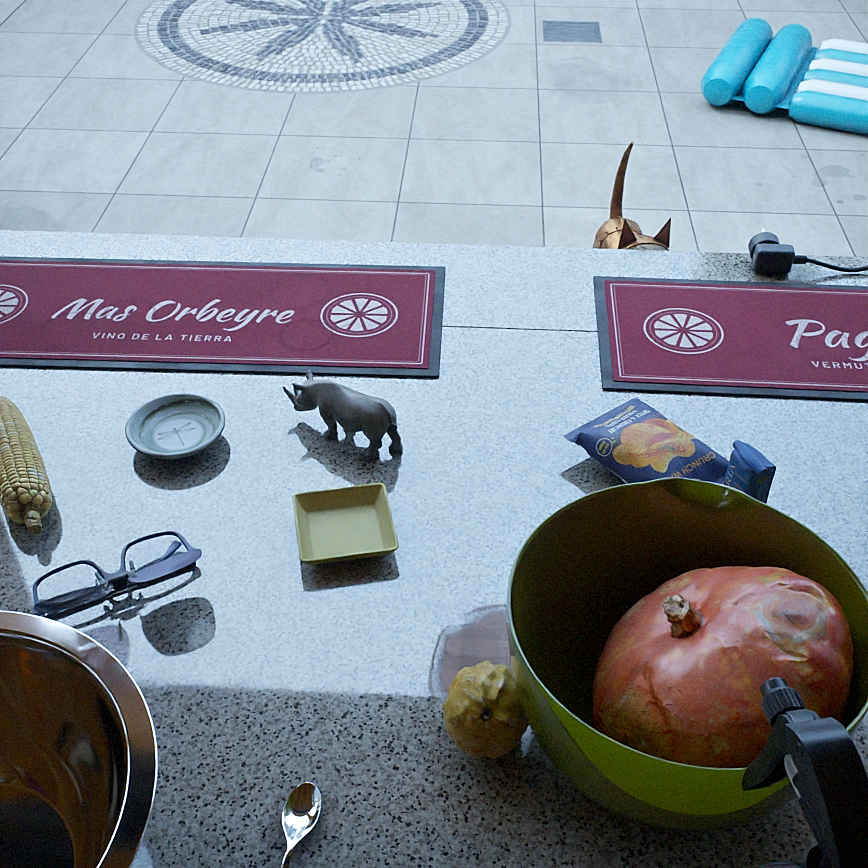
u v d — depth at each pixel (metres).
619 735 0.717
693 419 1.085
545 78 4.078
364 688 0.835
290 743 0.798
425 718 0.814
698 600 0.739
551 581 0.802
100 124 3.765
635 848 0.735
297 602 0.901
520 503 0.992
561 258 1.320
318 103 3.902
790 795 0.660
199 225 3.229
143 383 1.129
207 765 0.784
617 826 0.747
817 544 0.754
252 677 0.843
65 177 3.463
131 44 4.336
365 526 0.962
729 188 3.411
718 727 0.661
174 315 1.217
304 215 3.276
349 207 3.314
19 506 0.947
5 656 0.748
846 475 1.022
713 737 0.661
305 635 0.875
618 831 0.745
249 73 4.111
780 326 1.202
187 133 3.711
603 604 0.841
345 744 0.797
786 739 0.487
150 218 3.261
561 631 0.823
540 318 1.221
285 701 0.826
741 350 1.167
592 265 1.308
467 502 0.993
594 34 4.422
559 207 3.316
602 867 0.725
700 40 4.376
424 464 1.033
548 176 3.472
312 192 3.388
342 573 0.926
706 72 3.831
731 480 0.892
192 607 0.897
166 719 0.813
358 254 1.327
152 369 1.144
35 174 3.478
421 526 0.969
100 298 1.243
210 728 0.807
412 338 1.184
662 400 1.108
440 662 0.854
